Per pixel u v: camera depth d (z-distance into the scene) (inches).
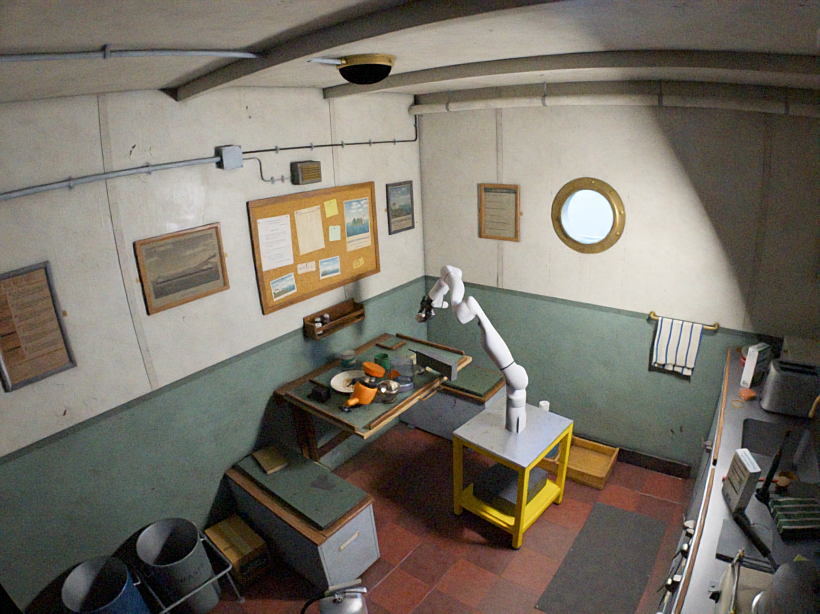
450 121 108.19
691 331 84.71
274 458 83.75
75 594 52.31
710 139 74.77
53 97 47.42
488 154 104.77
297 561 74.08
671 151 80.16
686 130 77.12
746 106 65.89
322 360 100.23
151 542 65.97
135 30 31.05
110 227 59.10
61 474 54.88
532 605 68.46
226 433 81.61
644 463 100.17
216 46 42.64
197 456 76.59
